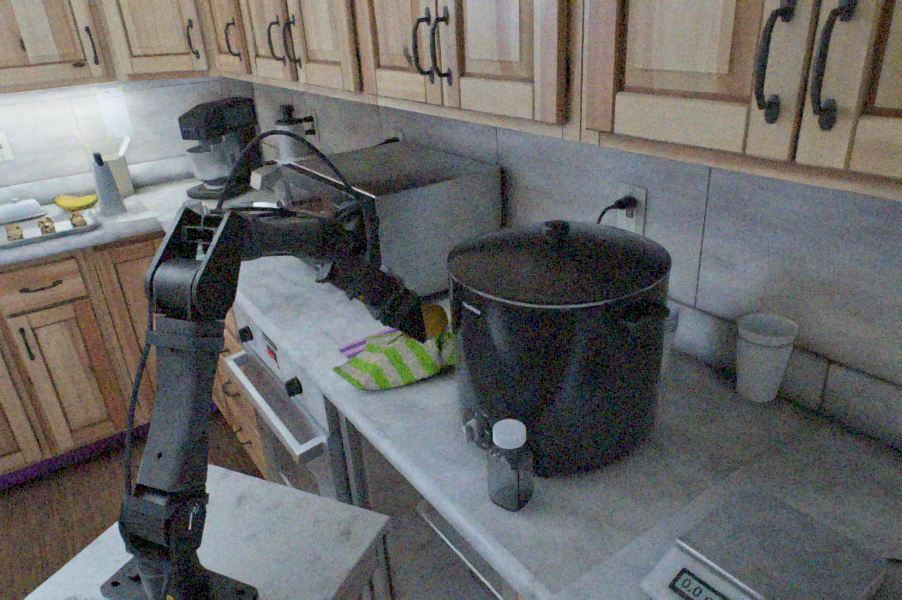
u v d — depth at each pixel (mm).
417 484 1019
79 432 2464
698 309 1252
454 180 1529
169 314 740
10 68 2229
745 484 954
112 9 2300
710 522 825
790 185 1032
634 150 894
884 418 1002
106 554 852
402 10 1230
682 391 1180
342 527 870
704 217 1183
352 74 1472
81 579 817
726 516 833
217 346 748
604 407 933
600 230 1043
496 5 1010
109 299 2371
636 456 1025
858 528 866
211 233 791
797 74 665
